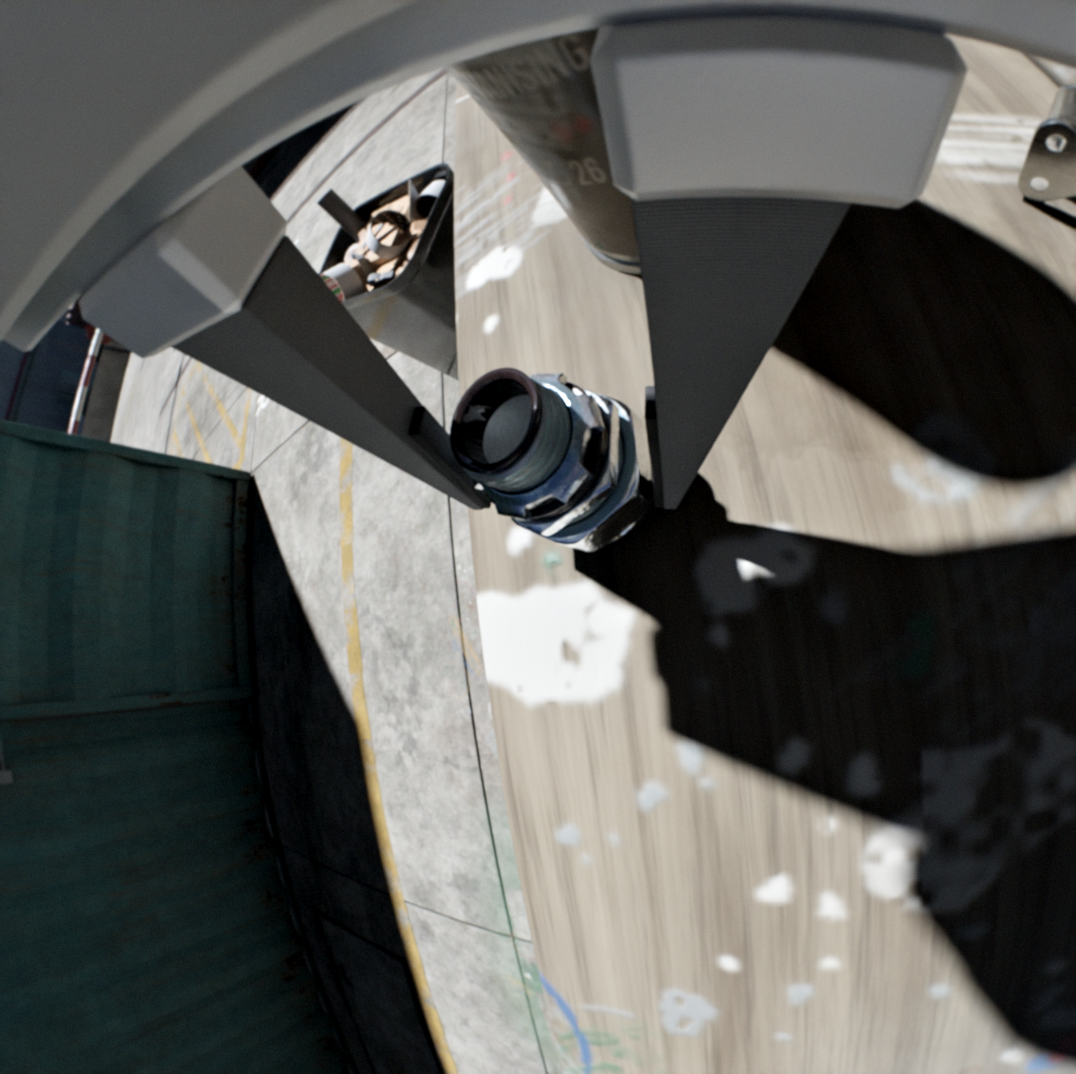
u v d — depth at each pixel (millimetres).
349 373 52
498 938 1057
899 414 78
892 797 76
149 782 1302
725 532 96
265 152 3057
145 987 968
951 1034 59
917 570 76
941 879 68
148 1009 920
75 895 884
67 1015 667
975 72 56
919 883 70
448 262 646
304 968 1608
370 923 1355
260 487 1845
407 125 1600
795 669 88
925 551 76
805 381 88
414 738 1218
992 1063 51
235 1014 1216
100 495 1231
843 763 82
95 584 1194
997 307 65
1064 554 61
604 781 108
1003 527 67
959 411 71
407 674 1237
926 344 74
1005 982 56
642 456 85
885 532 80
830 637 85
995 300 65
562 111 57
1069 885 53
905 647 77
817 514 87
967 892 65
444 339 822
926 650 75
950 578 73
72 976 743
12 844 746
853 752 81
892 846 75
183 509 1569
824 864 81
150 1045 863
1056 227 55
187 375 3140
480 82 54
